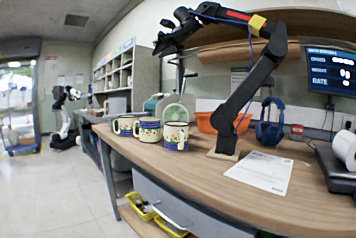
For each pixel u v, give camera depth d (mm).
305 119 521
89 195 1162
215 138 575
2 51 1355
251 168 296
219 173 290
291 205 142
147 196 407
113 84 1558
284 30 222
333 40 297
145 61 1237
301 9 257
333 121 382
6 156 1333
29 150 1868
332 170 133
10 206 515
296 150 373
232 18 303
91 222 810
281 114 377
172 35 378
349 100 299
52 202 884
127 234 766
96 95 2345
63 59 3001
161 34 365
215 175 283
